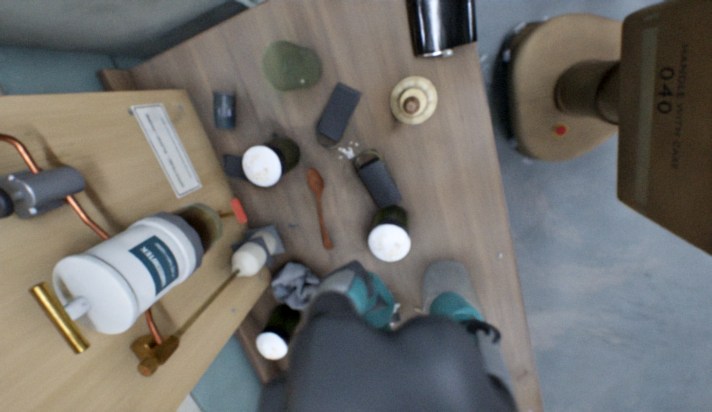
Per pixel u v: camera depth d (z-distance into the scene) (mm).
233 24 585
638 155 556
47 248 370
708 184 425
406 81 548
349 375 102
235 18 581
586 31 977
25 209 344
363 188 649
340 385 100
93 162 443
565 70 1025
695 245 466
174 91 621
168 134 581
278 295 763
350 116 584
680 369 1596
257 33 582
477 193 603
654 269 1445
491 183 590
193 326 536
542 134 1108
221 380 740
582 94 888
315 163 652
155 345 425
